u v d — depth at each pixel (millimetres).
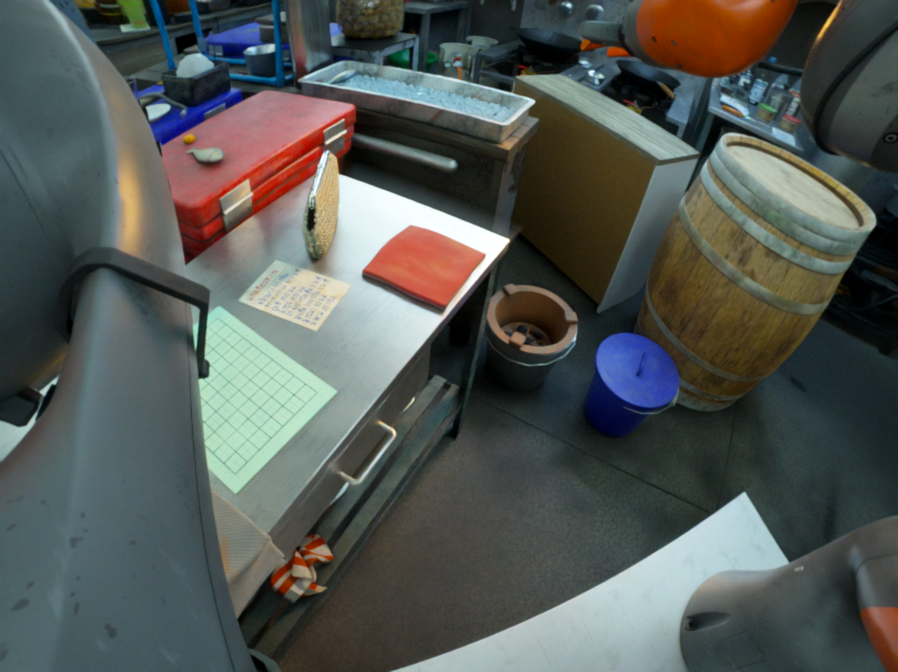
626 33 447
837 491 1500
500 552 1330
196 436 102
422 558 1299
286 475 613
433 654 1108
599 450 1589
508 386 1720
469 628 1168
